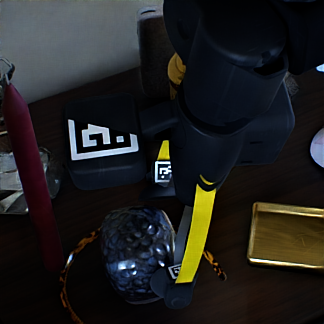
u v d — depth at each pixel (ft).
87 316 1.978
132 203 2.293
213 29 1.096
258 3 1.138
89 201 2.308
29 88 2.833
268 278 2.047
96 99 1.364
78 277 2.081
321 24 1.105
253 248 2.118
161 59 2.557
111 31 2.851
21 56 2.718
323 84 2.714
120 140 1.318
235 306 1.981
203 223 1.486
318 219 2.193
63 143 2.527
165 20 1.230
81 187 1.343
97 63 2.920
